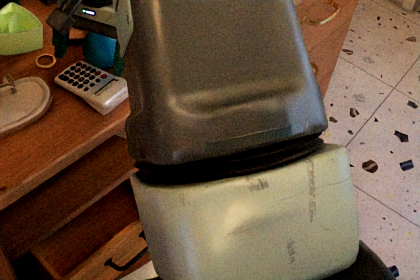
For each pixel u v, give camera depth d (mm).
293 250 189
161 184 193
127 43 221
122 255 1064
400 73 2241
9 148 622
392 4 2749
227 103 190
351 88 2091
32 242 713
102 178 847
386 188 1680
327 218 196
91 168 859
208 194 177
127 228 1035
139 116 198
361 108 2000
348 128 1892
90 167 860
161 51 194
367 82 2144
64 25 557
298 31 219
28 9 871
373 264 213
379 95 2087
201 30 201
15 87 683
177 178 188
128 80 236
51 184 811
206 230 175
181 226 175
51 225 747
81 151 662
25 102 677
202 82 195
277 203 186
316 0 1177
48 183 811
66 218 767
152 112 190
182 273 174
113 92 715
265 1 216
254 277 182
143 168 201
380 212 1590
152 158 191
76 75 743
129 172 875
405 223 1567
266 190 185
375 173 1729
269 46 210
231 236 178
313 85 213
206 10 205
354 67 2214
